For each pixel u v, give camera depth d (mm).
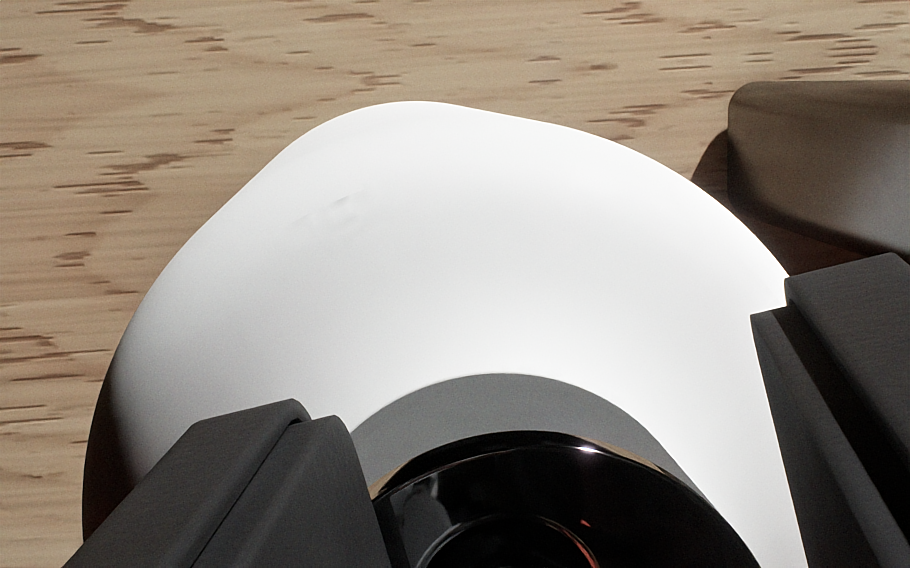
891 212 156
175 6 216
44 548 228
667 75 224
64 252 221
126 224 221
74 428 225
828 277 60
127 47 217
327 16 218
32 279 221
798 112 187
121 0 215
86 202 220
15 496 226
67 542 228
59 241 220
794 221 192
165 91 218
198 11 216
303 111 220
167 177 220
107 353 224
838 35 225
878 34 225
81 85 217
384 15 219
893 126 154
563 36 221
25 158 218
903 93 155
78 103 217
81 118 218
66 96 217
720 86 224
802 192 186
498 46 221
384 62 220
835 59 225
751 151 210
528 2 220
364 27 219
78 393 224
